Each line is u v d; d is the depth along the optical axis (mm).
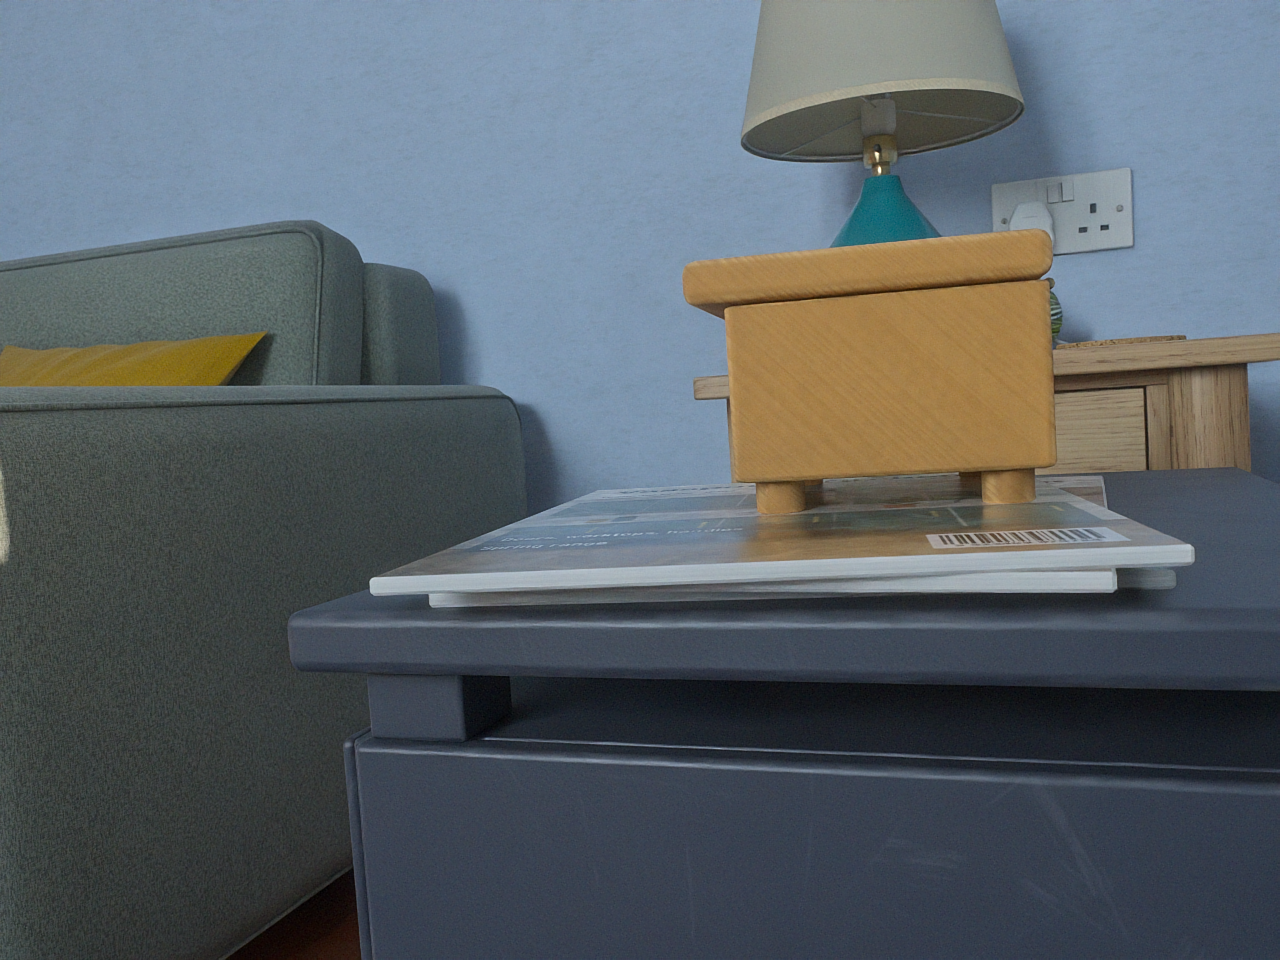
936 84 929
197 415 850
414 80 1466
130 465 772
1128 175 1184
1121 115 1189
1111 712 328
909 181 1268
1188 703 332
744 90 1322
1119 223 1191
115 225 1650
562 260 1417
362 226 1511
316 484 969
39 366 1205
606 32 1373
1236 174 1158
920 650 276
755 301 383
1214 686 255
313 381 1229
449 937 343
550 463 1446
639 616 302
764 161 1321
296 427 956
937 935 292
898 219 1024
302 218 1541
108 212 1653
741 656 292
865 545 295
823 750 312
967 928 290
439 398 1213
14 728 679
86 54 1642
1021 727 320
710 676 296
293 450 943
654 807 317
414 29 1460
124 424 779
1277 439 1166
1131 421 852
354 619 332
